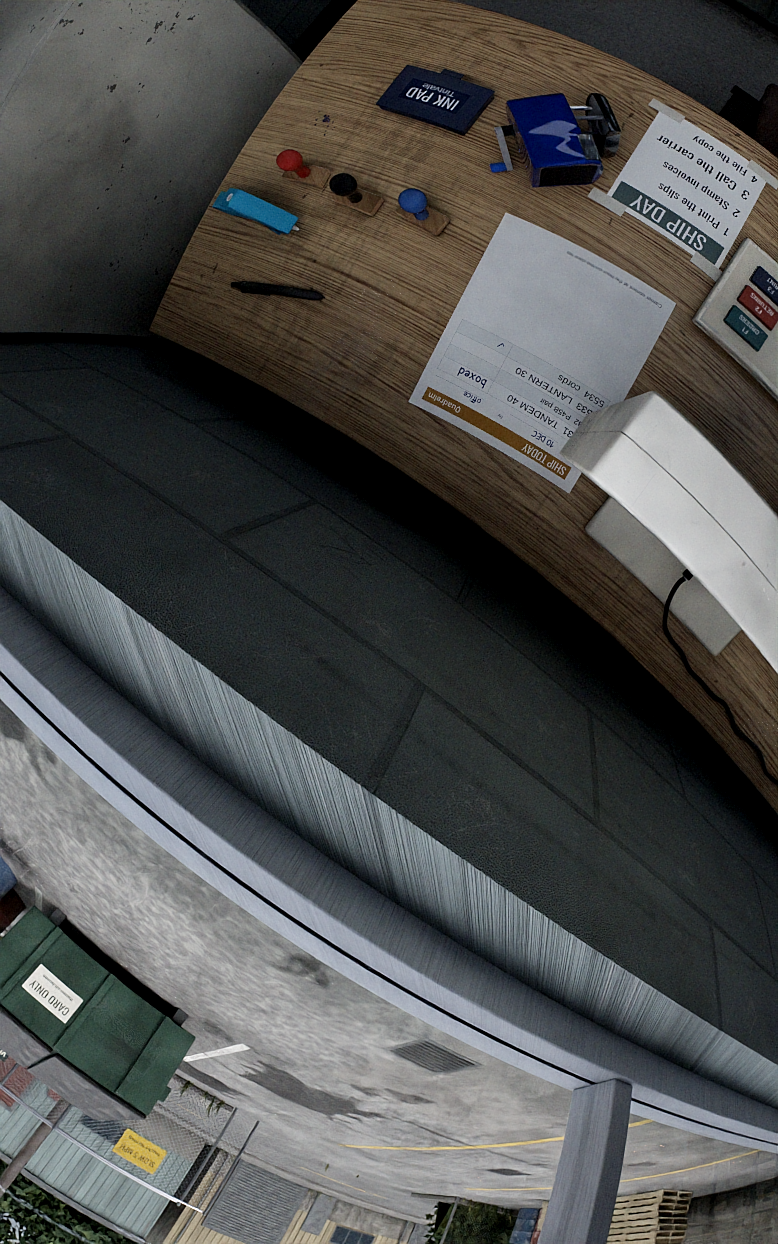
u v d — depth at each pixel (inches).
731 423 15.34
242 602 14.12
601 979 11.72
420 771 12.88
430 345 19.31
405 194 13.83
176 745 13.16
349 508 23.77
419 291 18.11
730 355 13.82
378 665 15.31
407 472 22.76
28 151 11.10
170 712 12.87
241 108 16.74
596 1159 9.32
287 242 18.60
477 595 24.17
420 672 16.26
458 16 7.70
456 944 12.90
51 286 19.86
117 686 13.27
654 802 19.26
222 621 13.11
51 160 12.54
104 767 12.62
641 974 11.36
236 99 15.79
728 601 7.55
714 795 25.06
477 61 9.63
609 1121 10.26
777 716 19.92
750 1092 12.15
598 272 14.59
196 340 22.88
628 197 11.84
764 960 15.50
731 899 17.45
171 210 21.54
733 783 29.71
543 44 7.65
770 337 11.90
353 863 12.91
